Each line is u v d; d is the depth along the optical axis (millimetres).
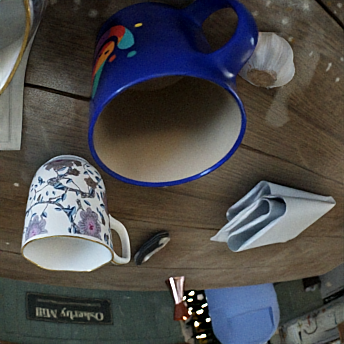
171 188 362
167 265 589
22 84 206
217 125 177
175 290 656
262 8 183
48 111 237
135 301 2019
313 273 1070
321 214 443
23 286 1659
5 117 228
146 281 664
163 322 2009
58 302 1715
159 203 386
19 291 1621
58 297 1737
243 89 251
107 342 1699
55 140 266
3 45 138
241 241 389
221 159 168
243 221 367
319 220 554
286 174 380
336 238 712
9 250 446
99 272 573
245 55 126
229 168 347
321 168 384
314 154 352
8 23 148
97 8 170
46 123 247
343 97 270
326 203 424
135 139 193
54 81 213
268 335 1482
